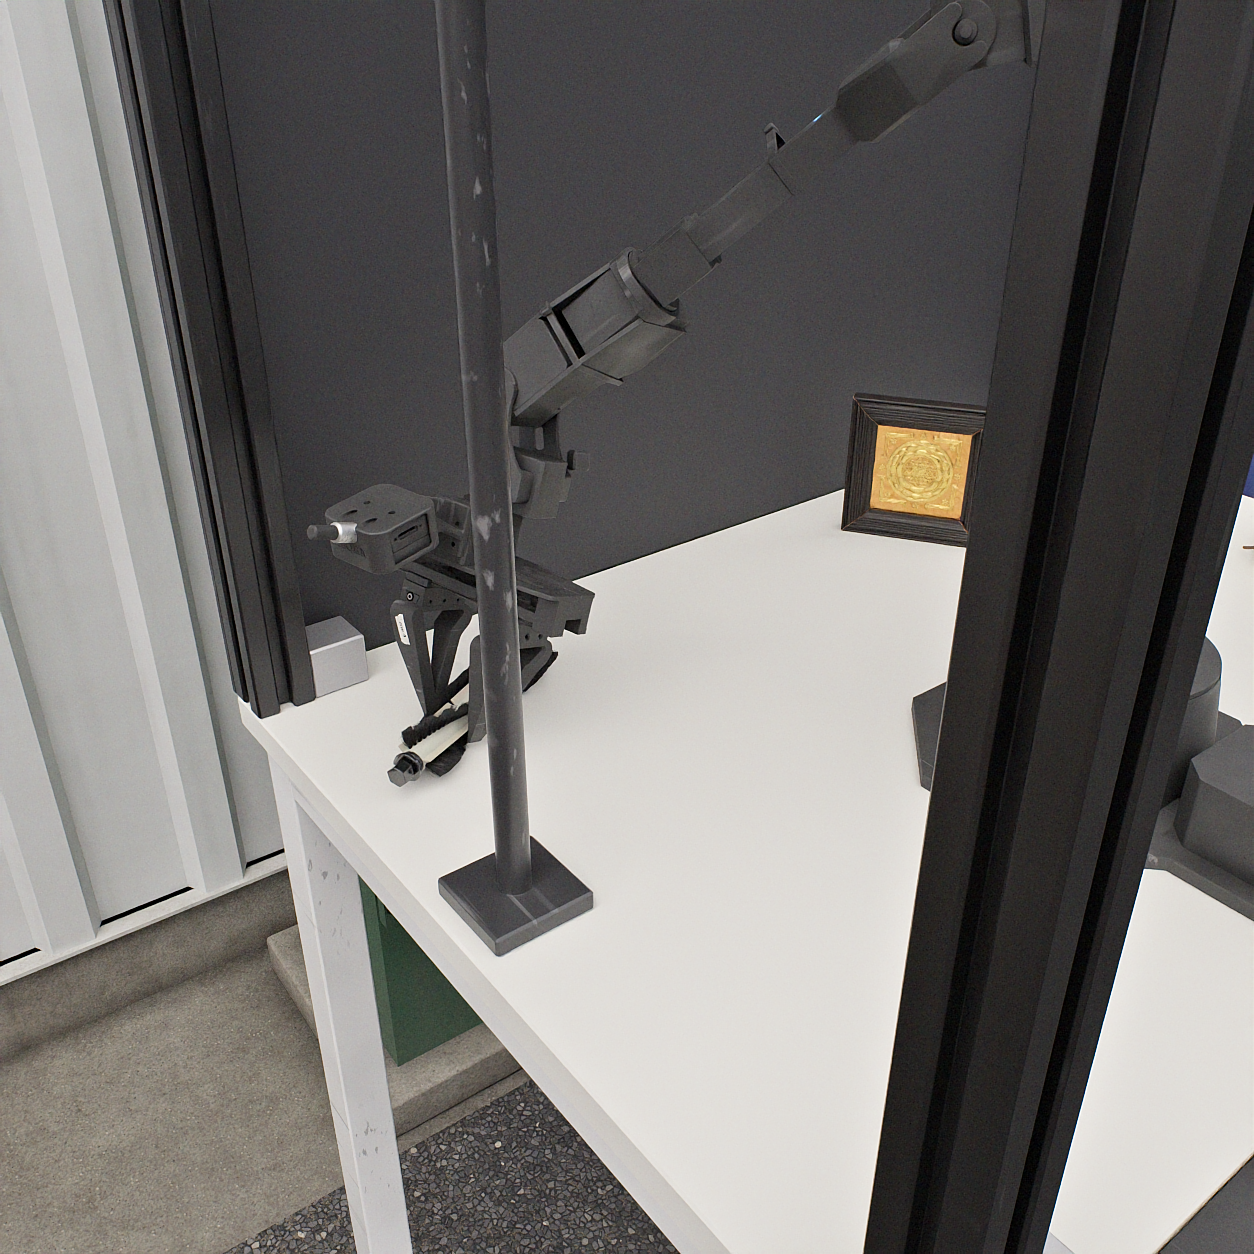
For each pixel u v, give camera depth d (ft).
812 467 3.566
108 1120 5.012
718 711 2.619
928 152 3.350
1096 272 0.770
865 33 3.046
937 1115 1.147
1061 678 0.851
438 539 2.189
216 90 2.053
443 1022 5.060
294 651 2.576
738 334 3.180
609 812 2.315
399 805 2.336
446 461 2.780
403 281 2.542
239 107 2.211
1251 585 3.127
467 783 2.397
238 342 2.245
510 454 2.256
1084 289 0.769
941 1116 1.154
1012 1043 1.004
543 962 1.975
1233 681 2.721
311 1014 5.312
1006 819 0.974
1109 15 0.686
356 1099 3.192
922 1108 1.130
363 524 2.104
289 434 2.519
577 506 3.073
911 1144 1.160
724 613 3.003
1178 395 0.730
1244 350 0.764
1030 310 0.783
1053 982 0.976
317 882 2.825
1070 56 0.711
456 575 2.423
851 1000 1.902
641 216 2.846
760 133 2.966
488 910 2.025
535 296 2.754
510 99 2.529
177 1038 5.387
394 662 2.801
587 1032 1.847
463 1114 5.033
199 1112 5.045
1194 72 0.657
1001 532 0.855
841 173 3.181
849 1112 1.720
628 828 2.273
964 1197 1.118
